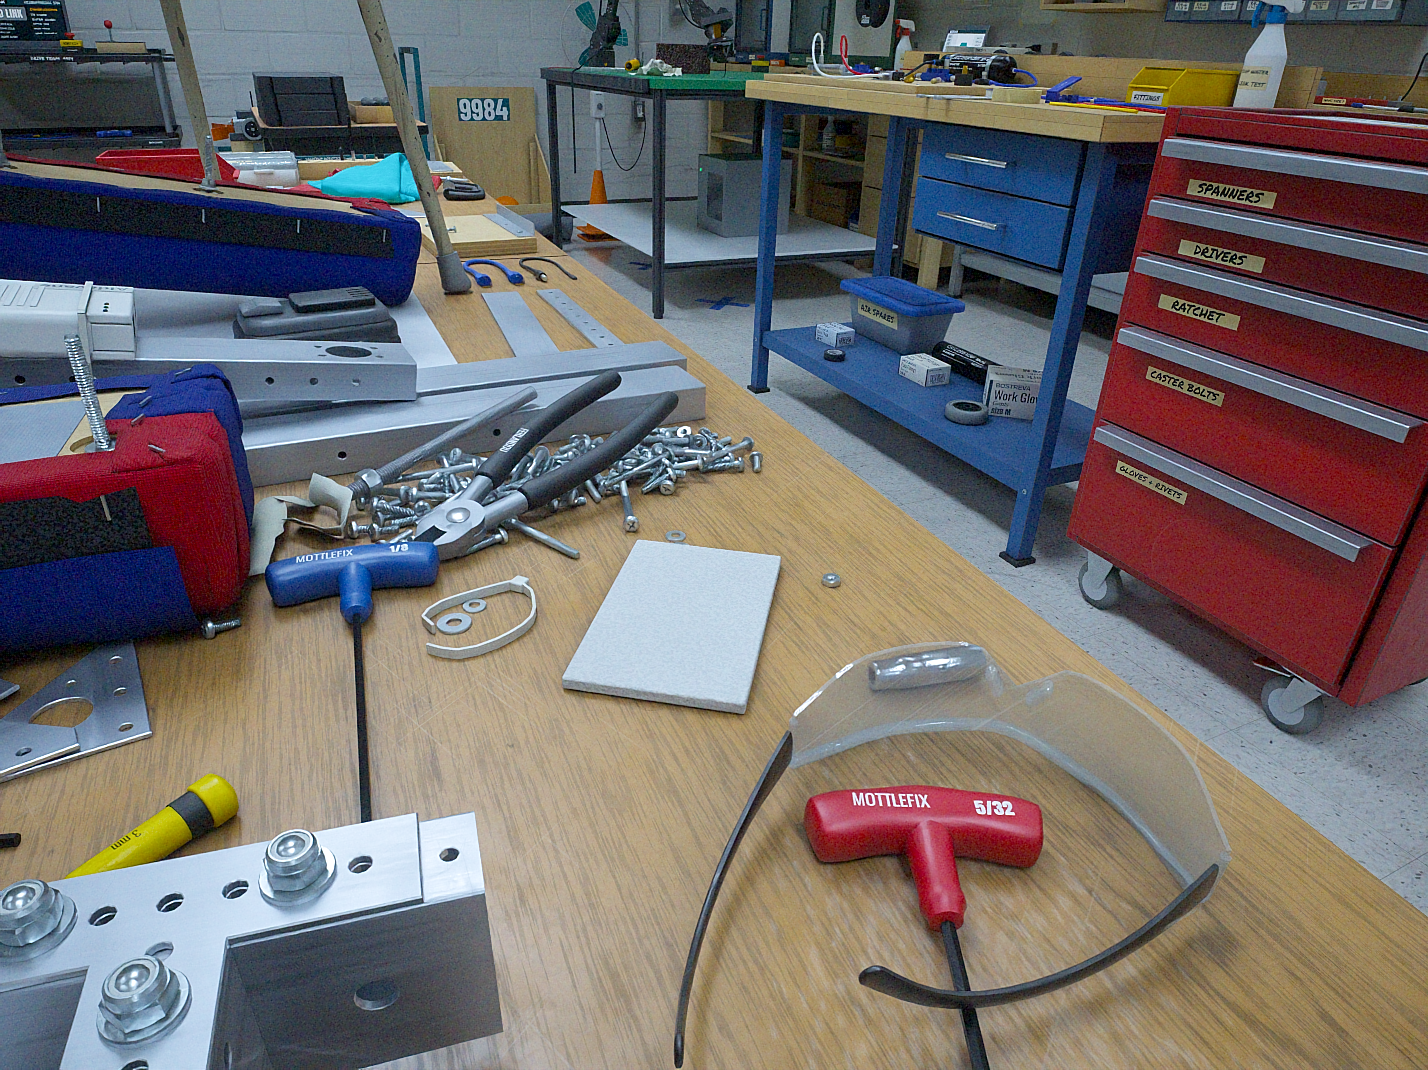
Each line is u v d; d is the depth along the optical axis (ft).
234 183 2.804
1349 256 3.935
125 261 2.427
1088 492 5.669
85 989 0.556
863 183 14.616
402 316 2.849
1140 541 5.376
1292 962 0.895
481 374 2.151
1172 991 0.864
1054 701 1.255
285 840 0.626
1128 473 5.363
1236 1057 0.806
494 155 17.475
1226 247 4.556
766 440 2.060
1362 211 3.952
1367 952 0.906
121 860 0.917
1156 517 5.243
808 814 0.994
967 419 7.043
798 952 0.893
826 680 1.283
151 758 1.102
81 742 1.111
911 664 1.245
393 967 0.652
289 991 0.632
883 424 8.857
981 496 7.480
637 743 1.156
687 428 1.985
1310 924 0.935
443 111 16.750
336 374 1.880
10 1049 0.581
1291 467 4.462
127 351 1.669
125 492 1.168
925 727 1.199
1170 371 4.983
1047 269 5.777
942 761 1.142
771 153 8.450
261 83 8.510
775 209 8.720
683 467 1.839
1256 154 4.219
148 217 2.406
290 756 1.114
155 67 13.274
